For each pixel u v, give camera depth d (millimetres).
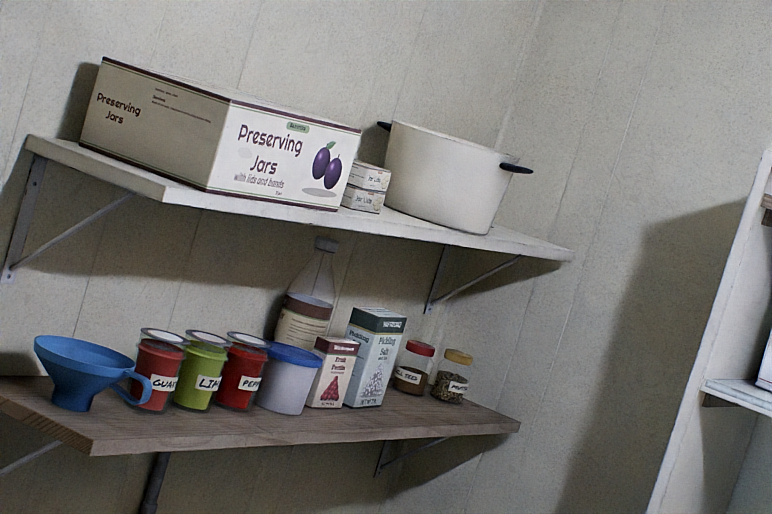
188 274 2375
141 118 2018
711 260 2757
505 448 2934
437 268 2945
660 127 2819
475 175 2513
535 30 2953
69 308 2192
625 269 2836
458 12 2750
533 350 2917
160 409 2165
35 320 2146
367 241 2736
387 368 2619
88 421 2024
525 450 2914
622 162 2851
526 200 2943
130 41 2132
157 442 2049
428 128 2784
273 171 2068
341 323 2748
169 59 2203
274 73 2396
